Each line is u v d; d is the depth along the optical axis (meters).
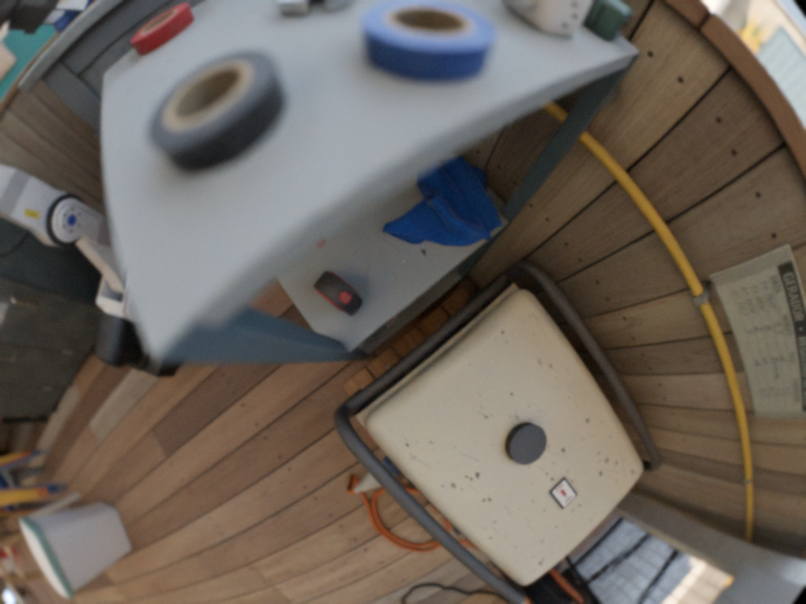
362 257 0.487
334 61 0.107
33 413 0.698
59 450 0.856
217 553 0.800
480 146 0.515
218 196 0.092
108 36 0.115
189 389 0.950
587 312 0.551
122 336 0.691
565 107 0.296
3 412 0.471
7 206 0.222
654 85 0.161
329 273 0.419
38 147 0.427
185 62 0.118
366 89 0.101
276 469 0.899
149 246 0.090
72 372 0.877
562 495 0.376
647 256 0.327
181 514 0.835
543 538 0.364
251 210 0.090
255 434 0.918
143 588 0.692
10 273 0.384
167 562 0.764
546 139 0.369
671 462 0.451
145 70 0.123
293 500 0.866
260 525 0.840
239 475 0.883
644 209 0.263
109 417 0.917
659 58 0.131
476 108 0.098
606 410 0.410
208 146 0.081
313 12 0.122
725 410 0.251
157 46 0.128
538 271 0.442
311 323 0.467
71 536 0.436
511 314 0.450
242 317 0.133
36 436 0.859
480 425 0.415
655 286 0.339
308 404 0.938
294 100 0.101
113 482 0.846
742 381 0.204
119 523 0.775
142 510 0.825
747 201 0.127
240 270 0.087
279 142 0.096
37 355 0.618
